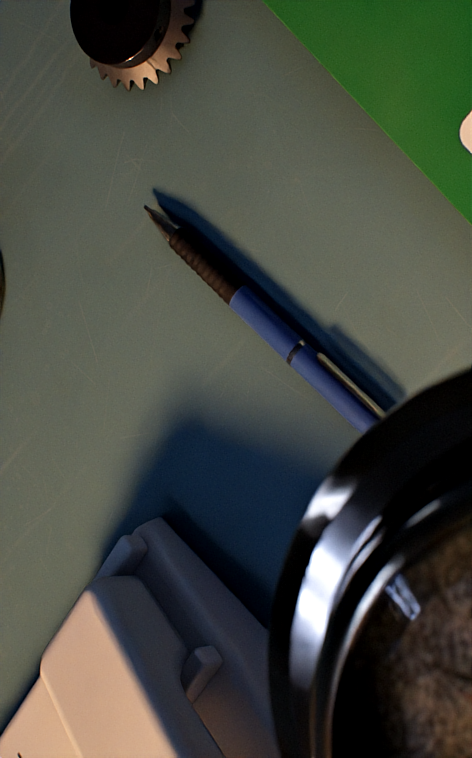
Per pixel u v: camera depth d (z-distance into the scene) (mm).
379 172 391
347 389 394
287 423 413
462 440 106
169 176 427
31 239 458
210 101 417
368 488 110
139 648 379
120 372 444
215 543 431
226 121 415
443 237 382
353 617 101
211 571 425
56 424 459
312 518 113
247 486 423
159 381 436
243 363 420
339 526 111
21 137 456
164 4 400
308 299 406
